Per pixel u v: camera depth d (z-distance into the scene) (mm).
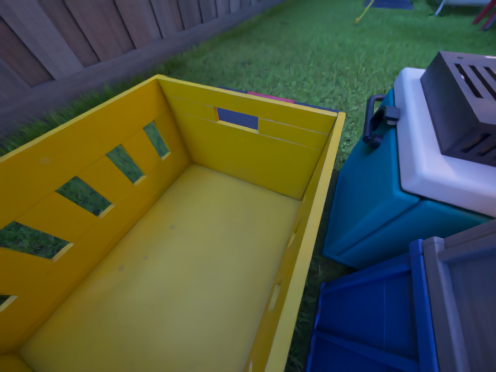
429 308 118
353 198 317
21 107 622
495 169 159
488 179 153
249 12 1681
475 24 1654
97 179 282
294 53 1192
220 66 1106
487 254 101
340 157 583
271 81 927
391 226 230
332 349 235
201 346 262
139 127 318
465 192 156
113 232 341
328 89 844
